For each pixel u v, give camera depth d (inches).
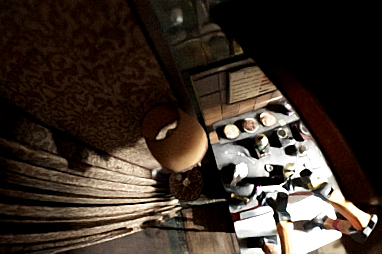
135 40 12.39
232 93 21.52
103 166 31.49
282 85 11.67
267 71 13.50
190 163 19.32
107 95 17.68
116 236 23.95
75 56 11.60
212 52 15.38
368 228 8.17
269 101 26.62
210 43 14.26
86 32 10.05
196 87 19.35
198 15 11.25
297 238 21.59
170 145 15.53
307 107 9.07
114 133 26.68
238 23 12.42
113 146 31.77
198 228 56.98
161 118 22.91
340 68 6.49
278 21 11.00
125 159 40.48
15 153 11.31
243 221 27.64
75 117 19.73
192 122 18.07
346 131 5.94
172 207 60.69
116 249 58.70
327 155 7.77
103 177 27.92
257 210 45.12
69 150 22.96
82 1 7.66
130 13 9.95
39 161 14.73
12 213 8.28
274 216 19.20
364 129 5.03
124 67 14.83
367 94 5.00
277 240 22.72
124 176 33.13
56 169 17.91
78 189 19.60
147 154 40.55
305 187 18.96
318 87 7.78
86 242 15.81
